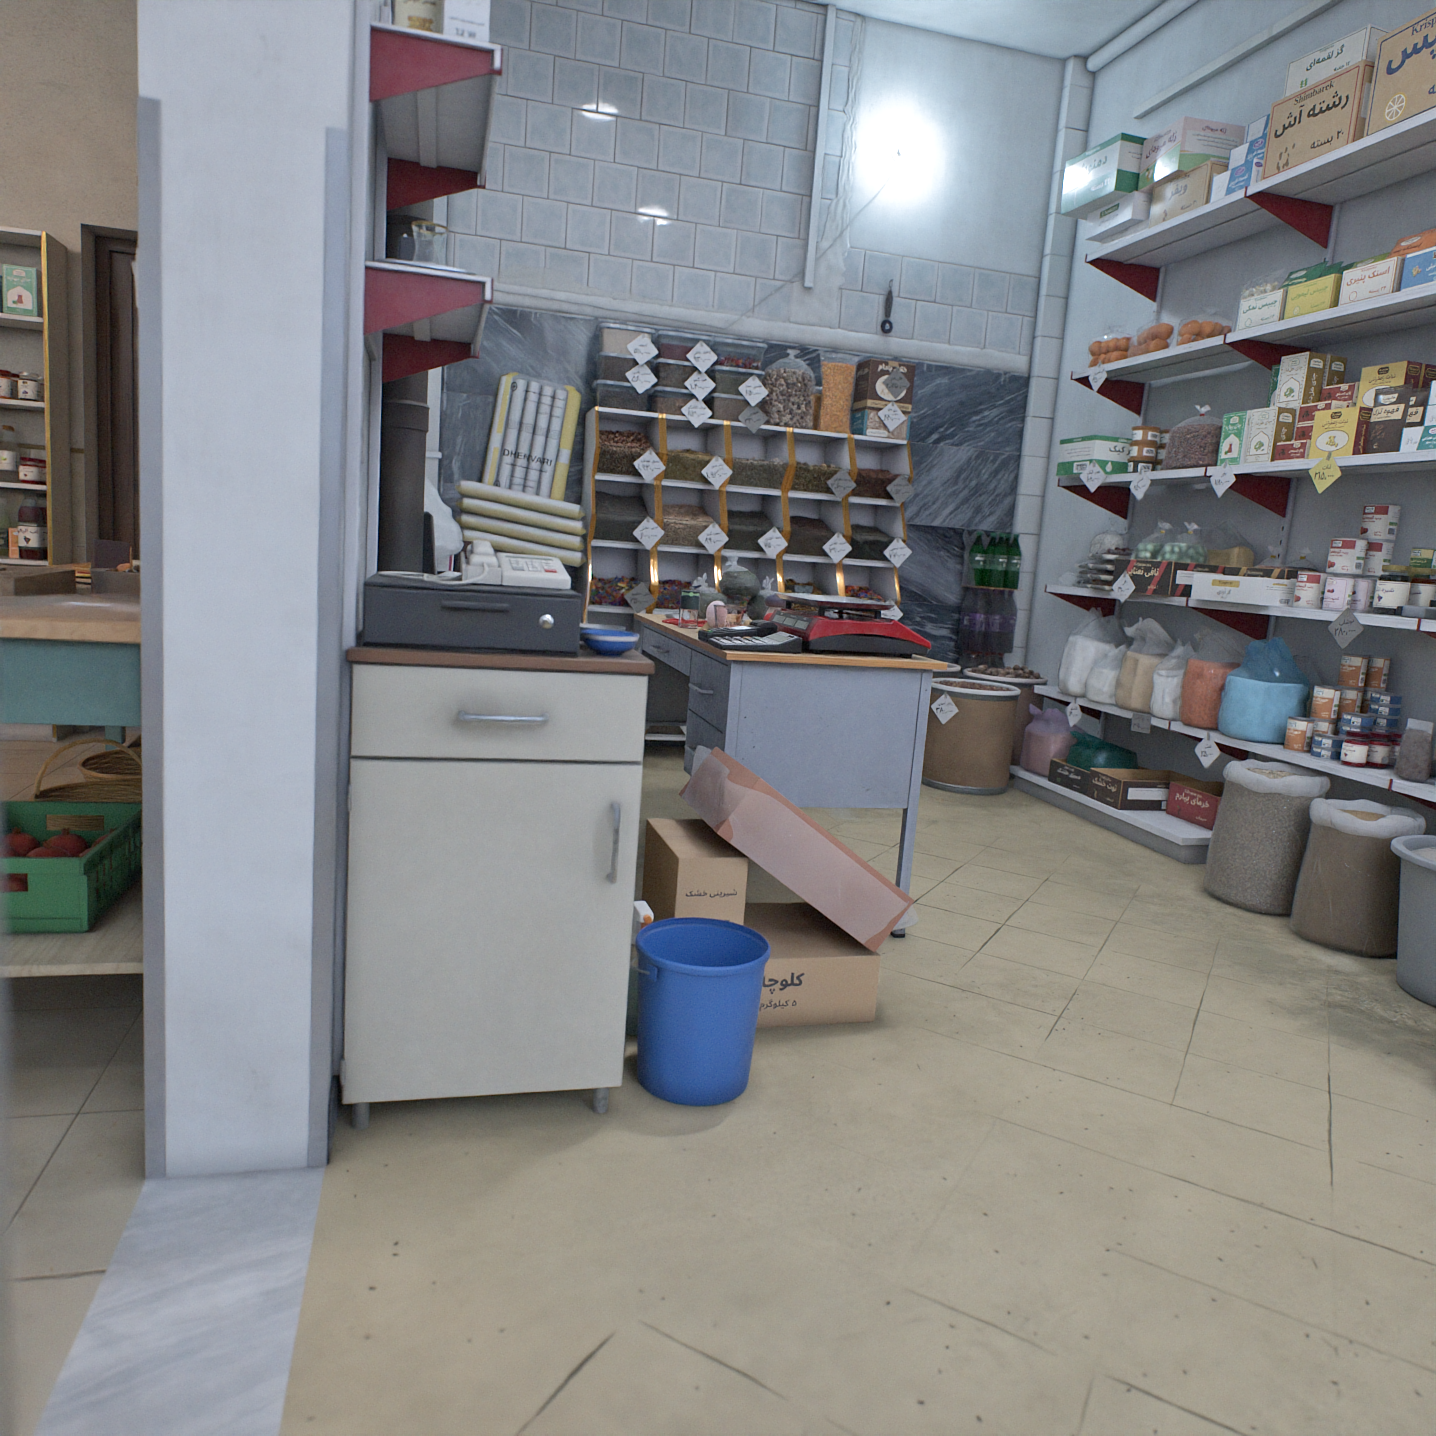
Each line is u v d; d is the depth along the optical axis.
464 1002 1.686
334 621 1.477
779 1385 1.246
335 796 1.539
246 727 1.472
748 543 4.770
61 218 4.178
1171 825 3.853
